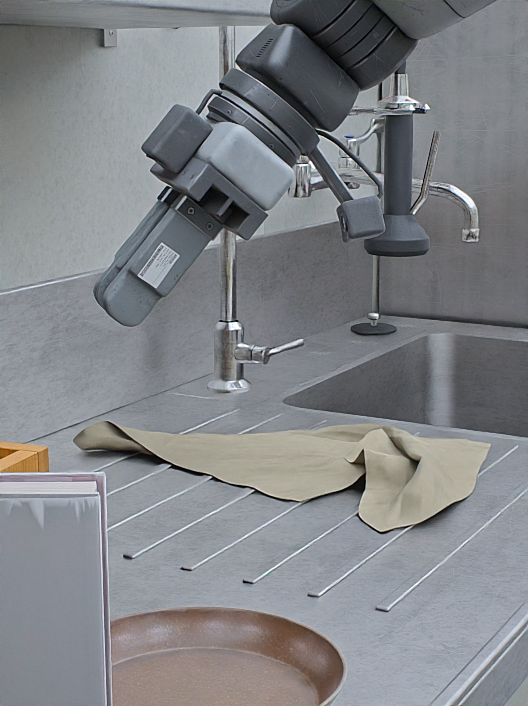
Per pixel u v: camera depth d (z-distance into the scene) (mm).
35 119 1339
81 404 1434
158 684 804
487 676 832
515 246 1988
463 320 2051
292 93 775
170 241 784
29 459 809
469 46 1966
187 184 759
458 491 1177
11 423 1333
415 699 798
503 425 1914
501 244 1998
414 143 2037
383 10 770
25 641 571
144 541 1071
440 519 1123
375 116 2060
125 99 1473
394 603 938
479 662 829
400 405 1858
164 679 811
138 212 1518
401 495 1122
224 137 757
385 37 783
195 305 1621
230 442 1305
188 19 1181
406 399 1876
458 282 2043
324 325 1942
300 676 816
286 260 1818
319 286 1915
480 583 981
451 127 2003
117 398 1493
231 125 763
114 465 1280
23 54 1313
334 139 814
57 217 1387
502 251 2000
